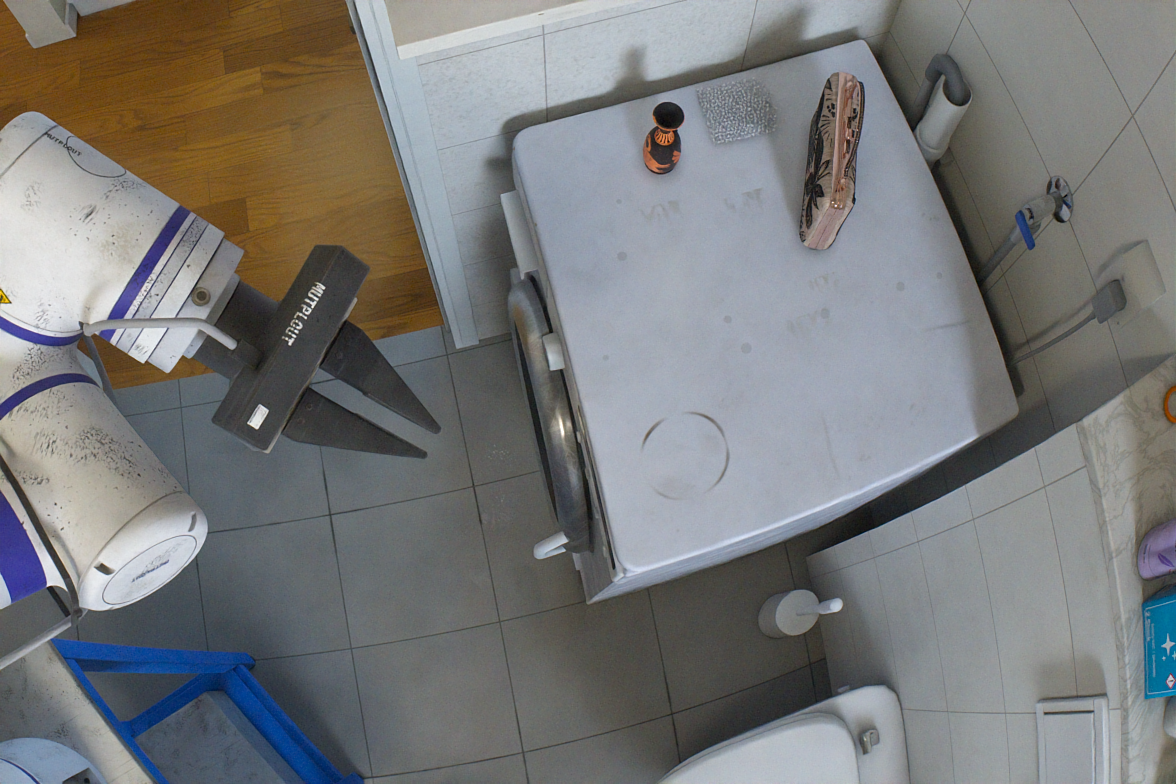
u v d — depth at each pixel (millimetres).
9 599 454
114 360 2089
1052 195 803
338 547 1741
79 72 2611
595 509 1006
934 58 1007
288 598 1698
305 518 1791
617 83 1215
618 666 1466
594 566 1232
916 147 1050
